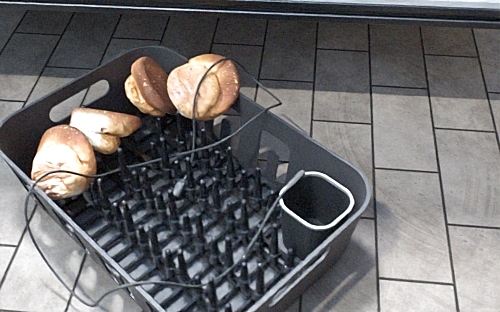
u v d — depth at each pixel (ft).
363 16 2.954
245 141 3.047
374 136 3.310
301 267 2.258
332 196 2.689
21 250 2.843
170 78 2.906
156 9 3.041
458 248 2.803
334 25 4.025
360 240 2.844
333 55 3.806
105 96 3.190
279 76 3.675
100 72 3.110
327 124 3.382
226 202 2.952
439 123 3.370
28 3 3.096
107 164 3.041
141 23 4.085
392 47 3.850
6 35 4.021
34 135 2.984
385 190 3.048
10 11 4.215
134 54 3.209
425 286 2.670
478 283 2.675
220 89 2.895
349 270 2.734
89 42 3.950
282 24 4.045
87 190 2.977
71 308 2.630
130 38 3.971
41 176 2.571
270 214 2.803
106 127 2.833
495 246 2.806
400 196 3.020
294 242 2.661
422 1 2.860
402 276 2.707
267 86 3.614
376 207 2.976
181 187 2.873
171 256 2.531
